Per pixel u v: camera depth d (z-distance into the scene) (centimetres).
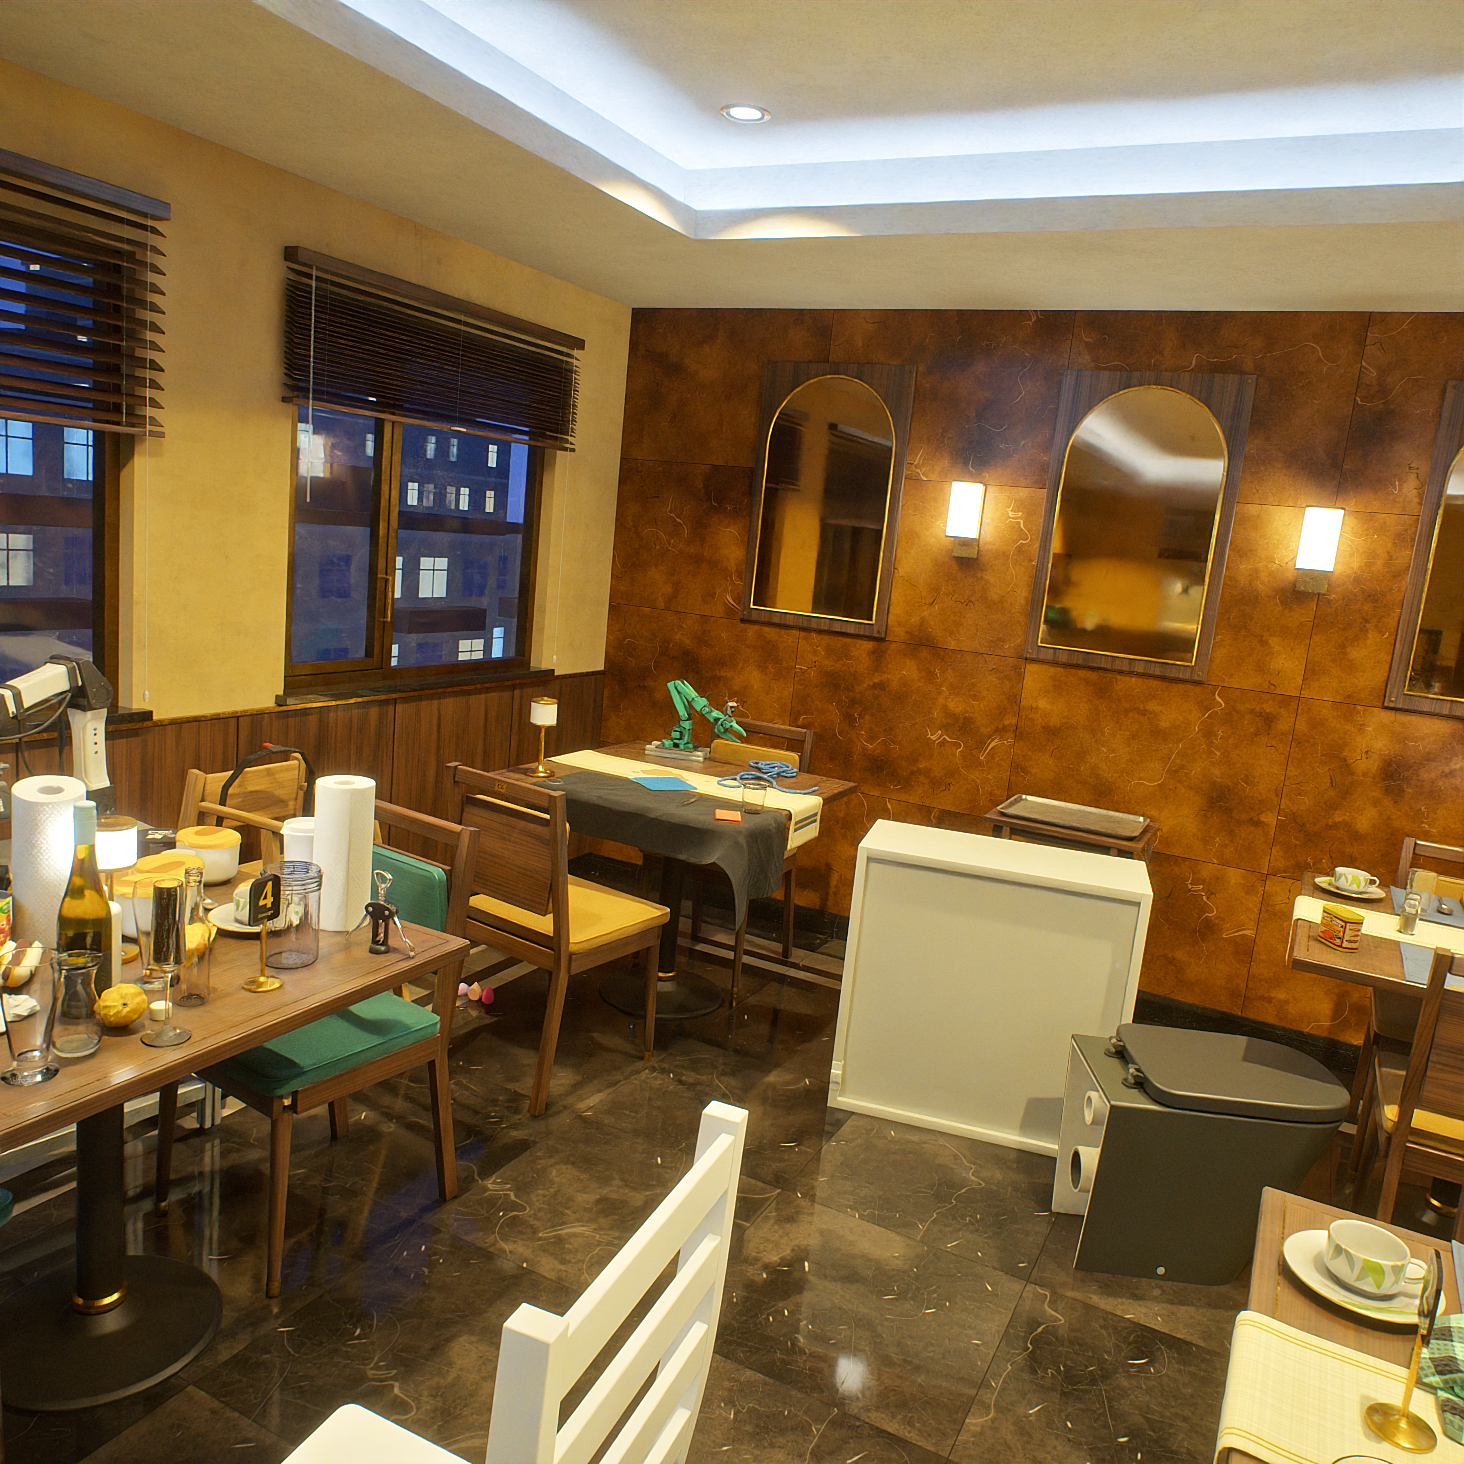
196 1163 273.4
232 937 214.6
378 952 213.4
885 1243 268.7
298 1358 215.5
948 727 439.8
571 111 313.8
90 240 281.1
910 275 375.3
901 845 322.4
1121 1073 267.2
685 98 306.1
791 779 400.8
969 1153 312.5
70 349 274.7
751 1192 284.0
